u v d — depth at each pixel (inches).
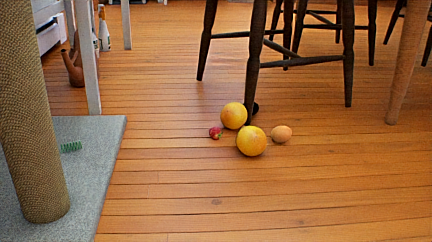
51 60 62.78
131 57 63.98
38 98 21.24
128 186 30.64
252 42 37.33
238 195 29.74
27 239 23.10
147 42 73.36
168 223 26.66
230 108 38.50
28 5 19.30
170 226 26.37
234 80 53.84
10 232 23.58
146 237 25.30
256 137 33.58
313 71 58.25
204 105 45.71
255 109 42.18
